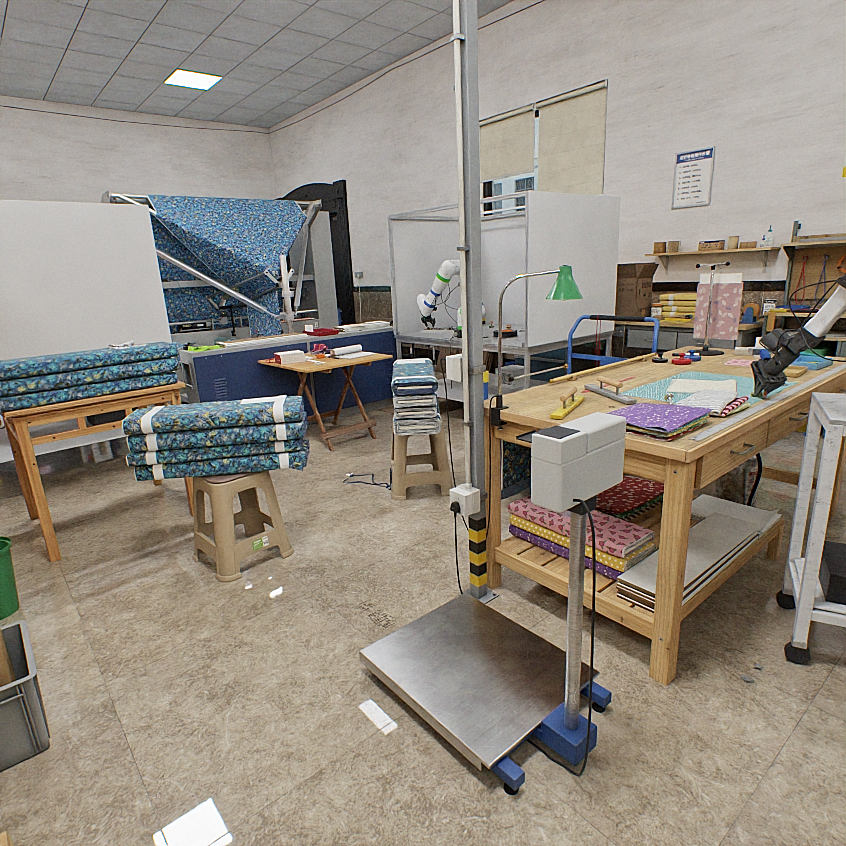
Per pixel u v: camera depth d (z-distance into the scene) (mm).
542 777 1447
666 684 1731
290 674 1866
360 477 3621
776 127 4091
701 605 2122
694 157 4559
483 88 6066
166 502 3373
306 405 4831
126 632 2135
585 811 1352
